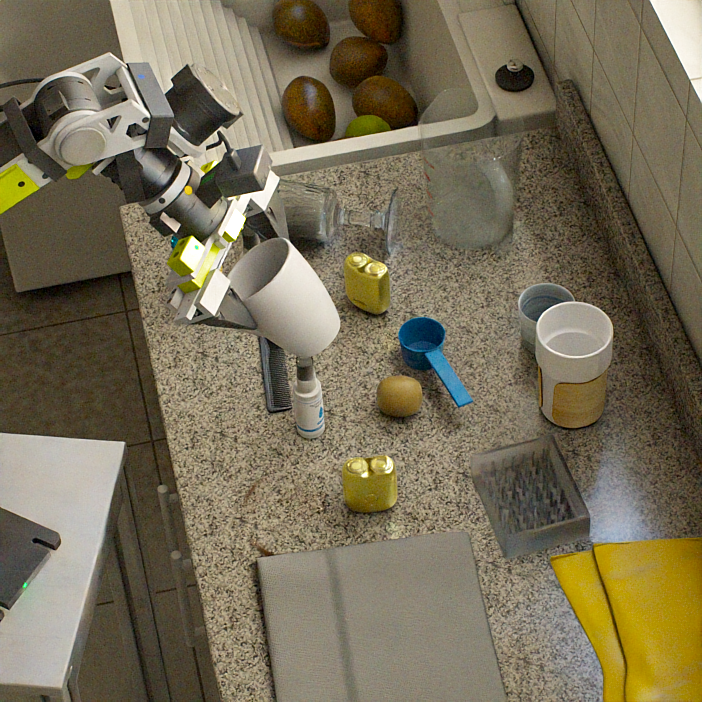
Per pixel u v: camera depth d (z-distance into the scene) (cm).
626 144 233.5
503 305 236.8
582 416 222.3
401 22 300.9
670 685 200.2
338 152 256.8
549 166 251.8
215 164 202.7
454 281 239.7
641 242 232.6
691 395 218.3
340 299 238.7
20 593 219.2
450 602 209.2
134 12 282.4
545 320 219.9
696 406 217.2
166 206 195.0
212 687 308.9
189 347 234.8
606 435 223.4
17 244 352.0
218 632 208.8
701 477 219.0
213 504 219.7
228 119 192.1
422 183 250.9
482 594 210.3
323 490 220.2
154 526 329.5
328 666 204.8
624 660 204.2
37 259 355.4
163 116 187.6
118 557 243.5
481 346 232.8
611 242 239.7
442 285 239.4
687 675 201.1
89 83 190.4
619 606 206.6
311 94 293.0
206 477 222.2
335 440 224.7
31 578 220.2
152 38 280.7
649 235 231.2
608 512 216.5
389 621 208.0
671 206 220.2
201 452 224.5
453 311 236.6
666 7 212.7
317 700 202.1
